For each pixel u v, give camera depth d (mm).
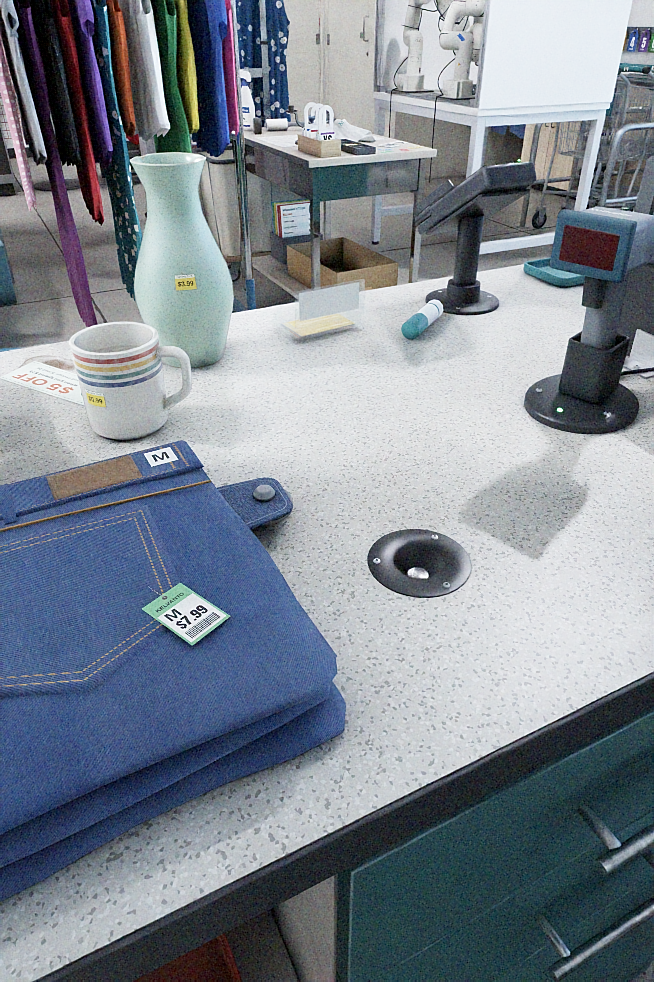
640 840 469
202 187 3757
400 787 372
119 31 2147
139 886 329
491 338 899
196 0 2305
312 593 498
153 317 771
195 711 354
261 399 753
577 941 704
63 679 365
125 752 336
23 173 2220
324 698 390
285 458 651
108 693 361
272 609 413
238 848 344
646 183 771
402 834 383
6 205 5514
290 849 344
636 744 478
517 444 674
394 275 3175
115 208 2624
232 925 346
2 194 5814
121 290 3788
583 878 592
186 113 2399
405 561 540
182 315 762
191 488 522
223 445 671
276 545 543
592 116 3628
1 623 399
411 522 569
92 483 519
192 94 2304
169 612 406
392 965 482
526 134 5940
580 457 654
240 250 3676
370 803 364
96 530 471
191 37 2416
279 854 342
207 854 342
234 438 682
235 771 367
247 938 669
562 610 484
